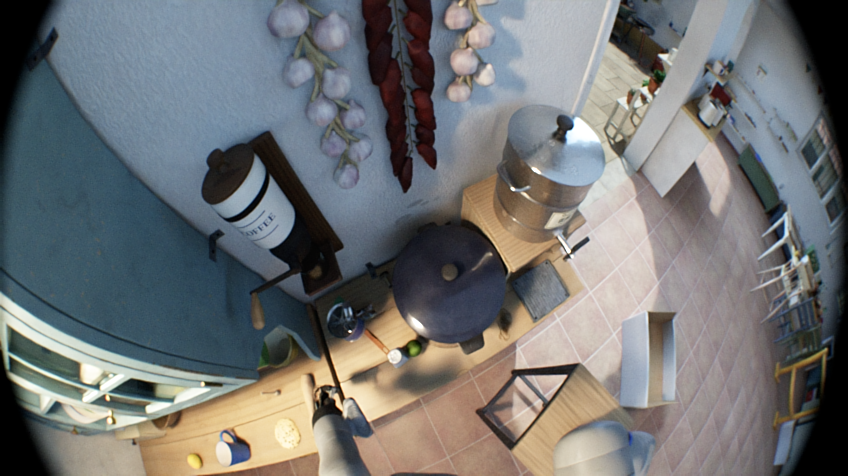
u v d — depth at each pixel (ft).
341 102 1.171
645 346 3.810
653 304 4.945
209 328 1.120
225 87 0.871
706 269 4.987
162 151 0.854
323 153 1.367
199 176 1.107
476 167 2.407
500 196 2.048
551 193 1.543
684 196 6.219
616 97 8.667
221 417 2.241
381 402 2.344
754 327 3.517
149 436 1.675
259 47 0.832
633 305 5.042
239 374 1.205
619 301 5.149
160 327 0.751
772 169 4.300
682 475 2.622
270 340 2.516
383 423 4.608
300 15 0.698
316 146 1.431
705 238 5.427
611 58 10.505
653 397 3.944
